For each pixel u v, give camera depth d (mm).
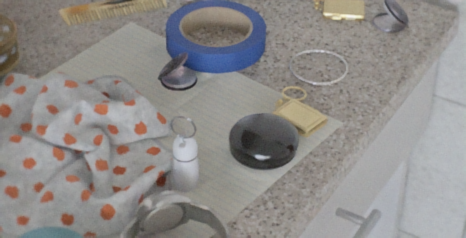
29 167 1044
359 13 1287
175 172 1025
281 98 1156
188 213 990
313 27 1277
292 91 1175
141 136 1084
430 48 1246
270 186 1051
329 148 1099
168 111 1142
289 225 1008
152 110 1098
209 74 1196
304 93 1170
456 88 1402
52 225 994
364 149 1132
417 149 1486
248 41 1205
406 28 1279
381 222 1523
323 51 1231
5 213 995
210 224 990
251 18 1243
